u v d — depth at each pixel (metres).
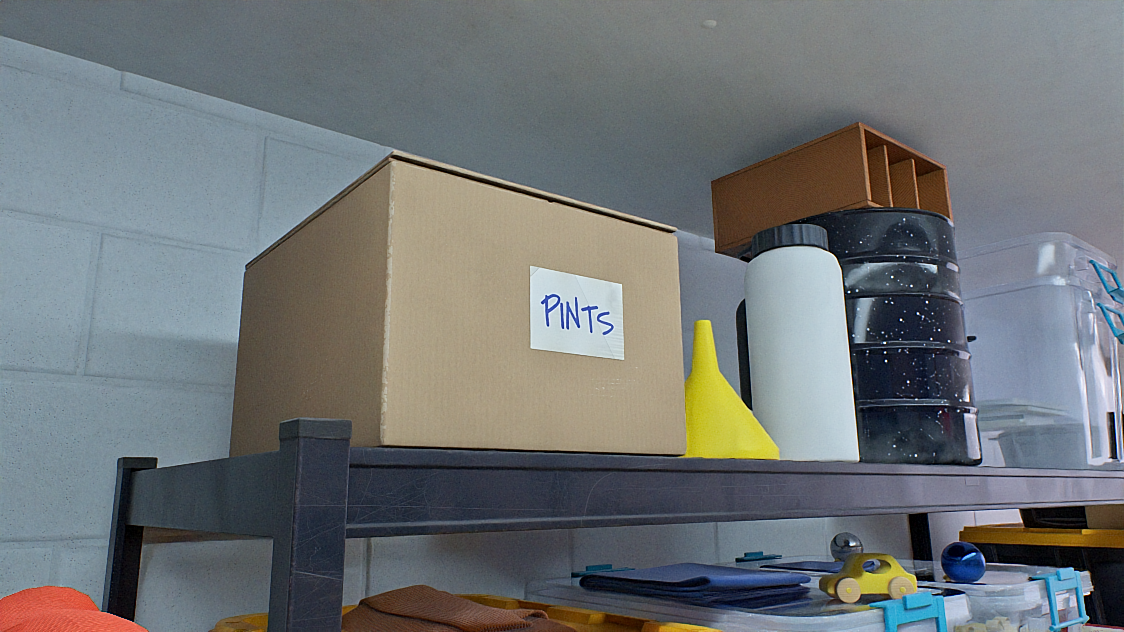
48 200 1.027
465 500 0.603
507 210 0.701
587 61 1.105
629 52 1.084
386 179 0.643
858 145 1.219
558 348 0.707
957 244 1.942
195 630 1.043
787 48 1.079
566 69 1.125
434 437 0.615
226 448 1.108
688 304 1.786
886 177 1.275
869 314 1.172
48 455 0.976
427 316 0.631
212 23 1.007
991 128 1.324
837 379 1.018
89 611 0.332
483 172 1.478
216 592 1.067
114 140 1.090
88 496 0.995
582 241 0.750
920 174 1.413
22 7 0.969
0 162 1.001
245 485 0.624
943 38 1.060
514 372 0.673
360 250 0.667
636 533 1.561
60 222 1.034
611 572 1.258
